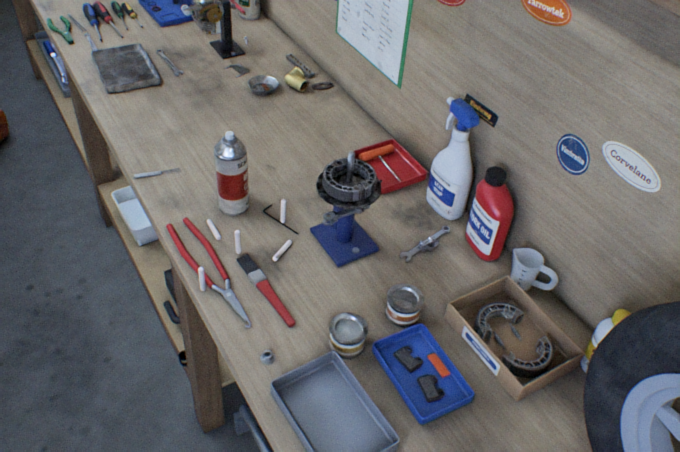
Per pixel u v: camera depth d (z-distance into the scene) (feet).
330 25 5.904
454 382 3.843
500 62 4.168
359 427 3.591
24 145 9.790
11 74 11.133
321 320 4.114
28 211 8.793
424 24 4.720
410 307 4.063
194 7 5.870
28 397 6.822
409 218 4.854
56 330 7.448
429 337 4.025
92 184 9.271
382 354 3.950
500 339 4.063
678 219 3.392
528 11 3.833
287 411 3.532
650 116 3.347
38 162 9.532
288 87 6.025
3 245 8.322
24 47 11.788
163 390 6.991
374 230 4.736
